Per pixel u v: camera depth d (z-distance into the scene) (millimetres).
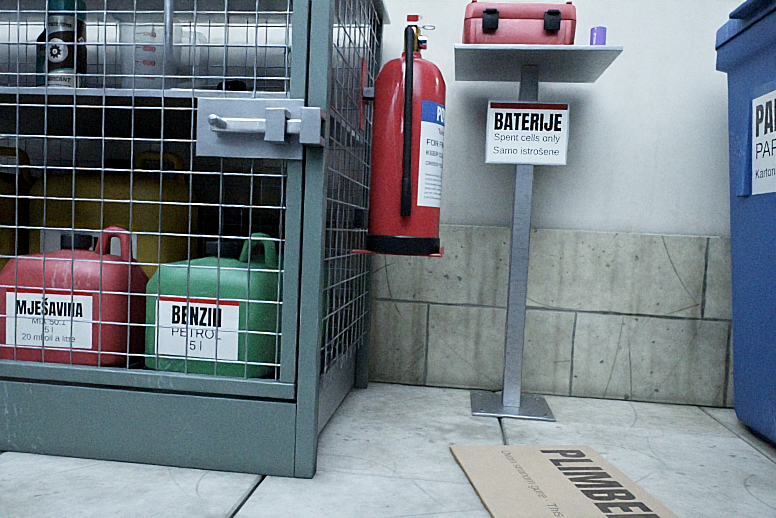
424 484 935
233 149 915
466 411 1331
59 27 1107
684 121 1446
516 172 1332
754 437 1239
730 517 868
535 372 1496
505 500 871
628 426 1273
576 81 1436
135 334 1141
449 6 1495
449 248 1504
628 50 1452
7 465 935
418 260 1515
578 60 1267
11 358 1069
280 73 1552
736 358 1284
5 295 1065
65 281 1057
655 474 1017
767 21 1104
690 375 1454
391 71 1132
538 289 1485
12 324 1063
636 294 1459
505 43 1266
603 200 1477
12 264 1073
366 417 1256
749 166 1211
